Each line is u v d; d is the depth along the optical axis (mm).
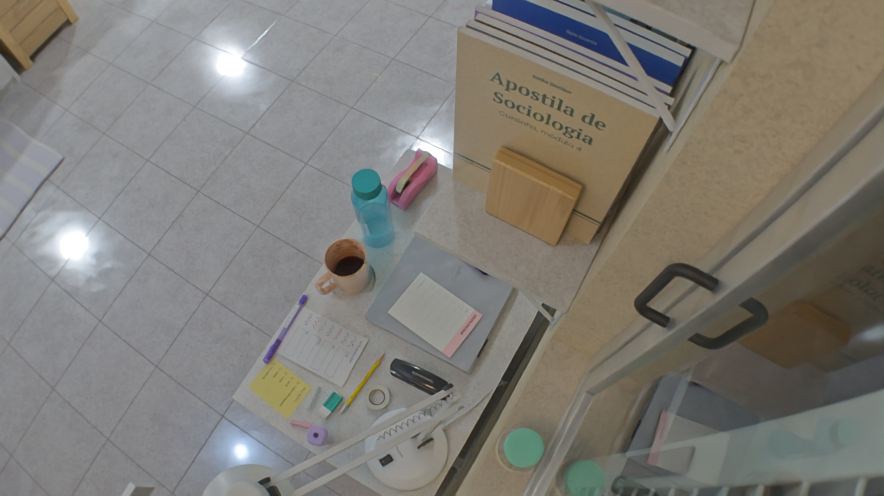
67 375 1748
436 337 1027
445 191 747
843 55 214
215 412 1714
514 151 627
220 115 2210
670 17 269
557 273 699
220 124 2190
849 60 214
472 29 510
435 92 2248
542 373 732
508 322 1064
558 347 746
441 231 723
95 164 2118
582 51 496
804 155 276
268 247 1960
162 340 1812
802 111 254
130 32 2444
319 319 1062
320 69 2305
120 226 1996
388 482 924
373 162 2106
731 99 276
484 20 512
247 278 1910
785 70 241
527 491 643
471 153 678
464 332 1031
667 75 509
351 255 1095
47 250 1952
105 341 1805
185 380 1755
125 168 2107
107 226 1996
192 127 2186
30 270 1916
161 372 1765
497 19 513
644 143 501
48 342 1796
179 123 2197
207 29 2429
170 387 1744
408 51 2345
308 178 2078
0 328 1813
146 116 2217
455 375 1022
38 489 1573
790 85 246
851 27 201
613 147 530
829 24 207
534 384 726
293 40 2382
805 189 262
